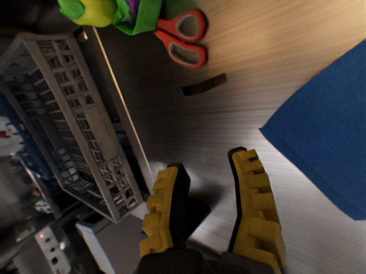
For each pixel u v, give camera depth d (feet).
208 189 1.408
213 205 1.444
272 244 0.319
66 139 3.130
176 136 1.401
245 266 0.298
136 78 1.428
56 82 1.639
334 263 1.021
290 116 0.806
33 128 2.885
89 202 2.464
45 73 1.594
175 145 1.450
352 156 0.733
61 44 1.833
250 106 0.955
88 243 5.972
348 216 0.850
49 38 1.622
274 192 1.064
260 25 0.795
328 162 0.787
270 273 0.284
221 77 0.941
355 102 0.667
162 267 0.228
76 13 0.875
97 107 1.854
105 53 1.549
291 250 1.150
